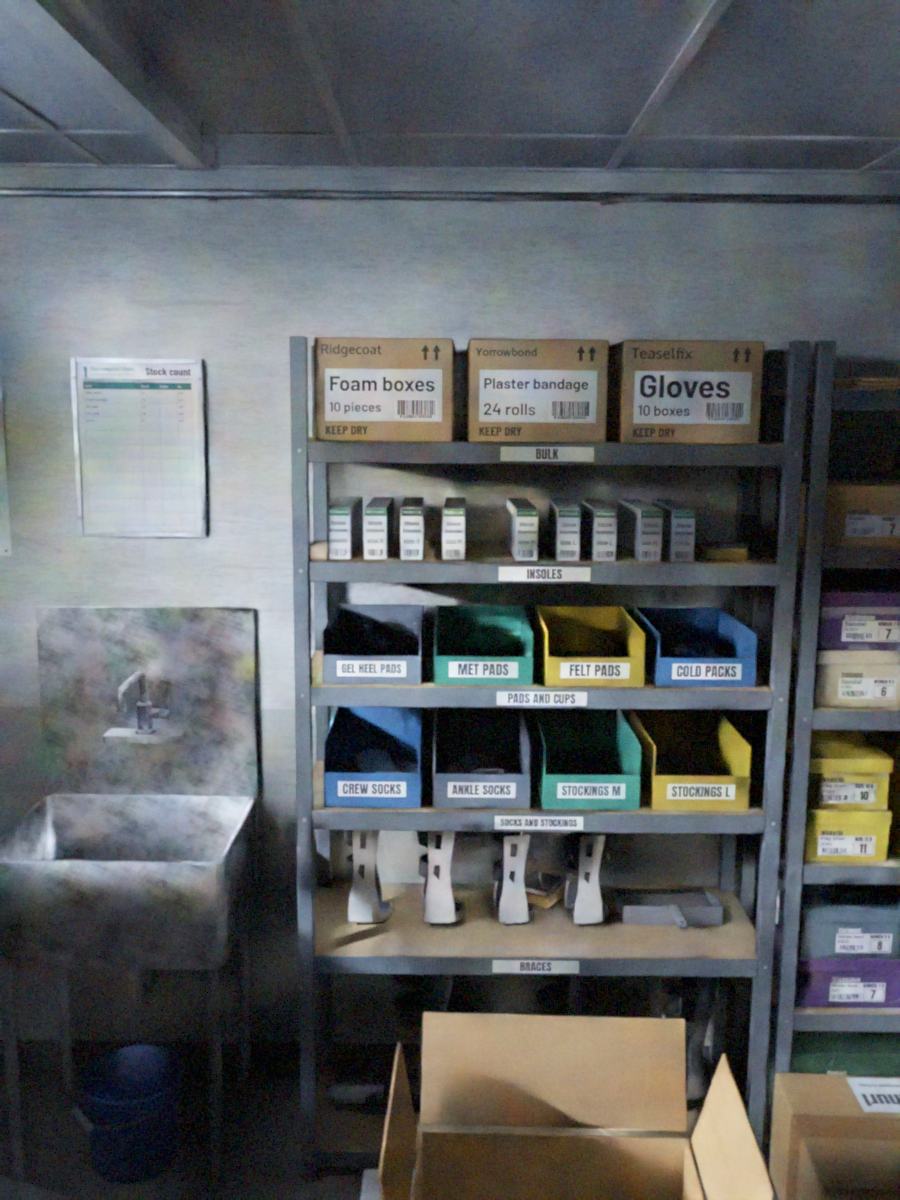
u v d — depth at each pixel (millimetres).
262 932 3138
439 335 2869
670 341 2470
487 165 2759
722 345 2473
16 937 2629
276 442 2914
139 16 1715
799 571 2968
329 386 2489
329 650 2697
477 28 1757
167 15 1710
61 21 1503
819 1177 1250
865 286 2848
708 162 2707
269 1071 3203
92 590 2979
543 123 2345
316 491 2878
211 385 2890
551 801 2640
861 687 2595
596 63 1931
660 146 2545
